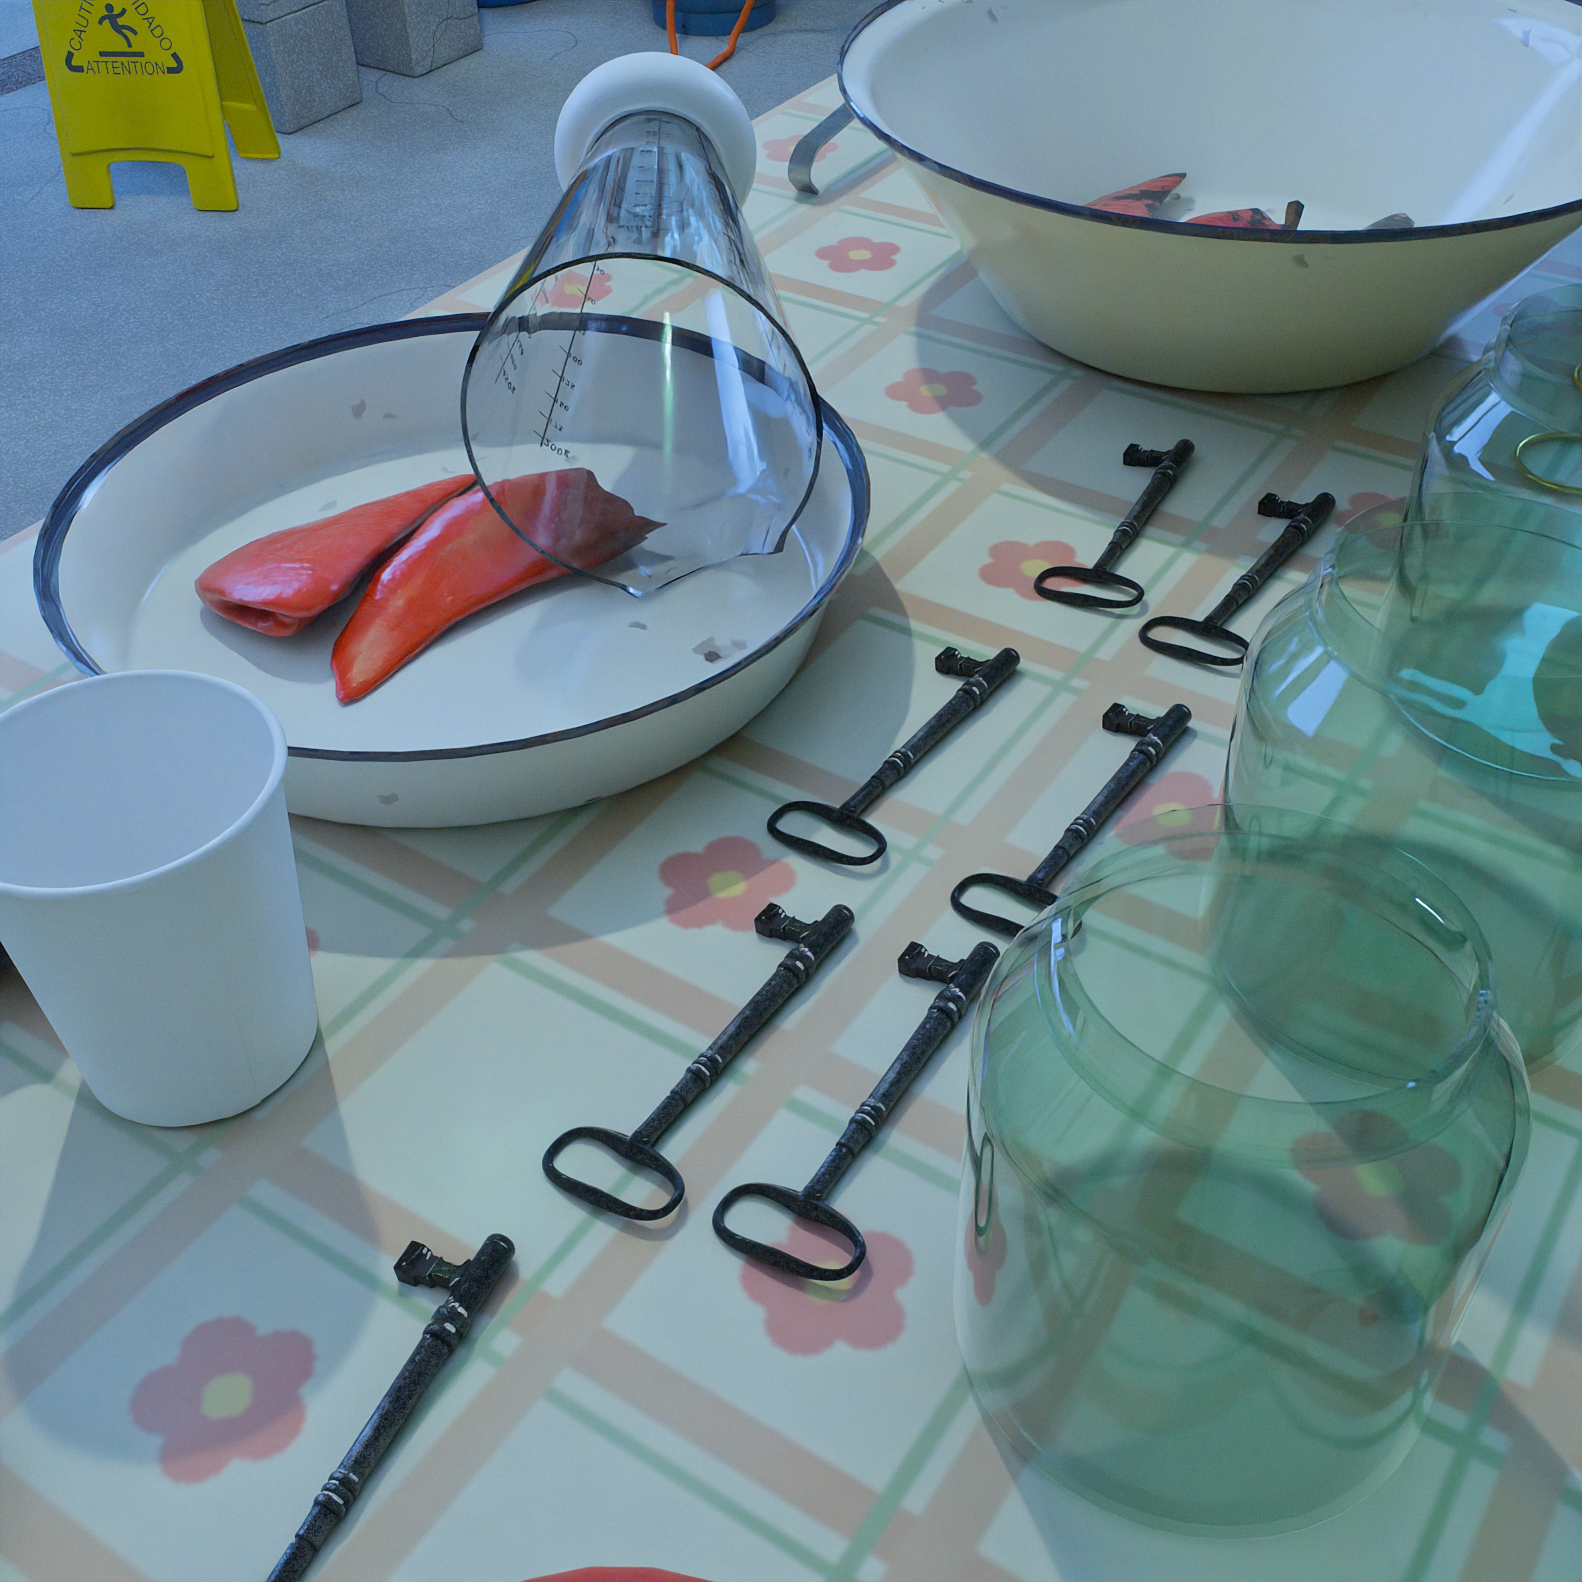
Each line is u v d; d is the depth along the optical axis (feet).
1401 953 1.570
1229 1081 1.464
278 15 9.774
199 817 1.496
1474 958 1.563
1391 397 2.329
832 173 2.944
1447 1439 1.221
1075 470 2.207
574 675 1.890
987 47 2.692
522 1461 1.223
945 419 2.311
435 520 2.044
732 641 1.931
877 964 1.573
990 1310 1.305
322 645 1.942
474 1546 1.178
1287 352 2.213
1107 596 1.998
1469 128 2.610
